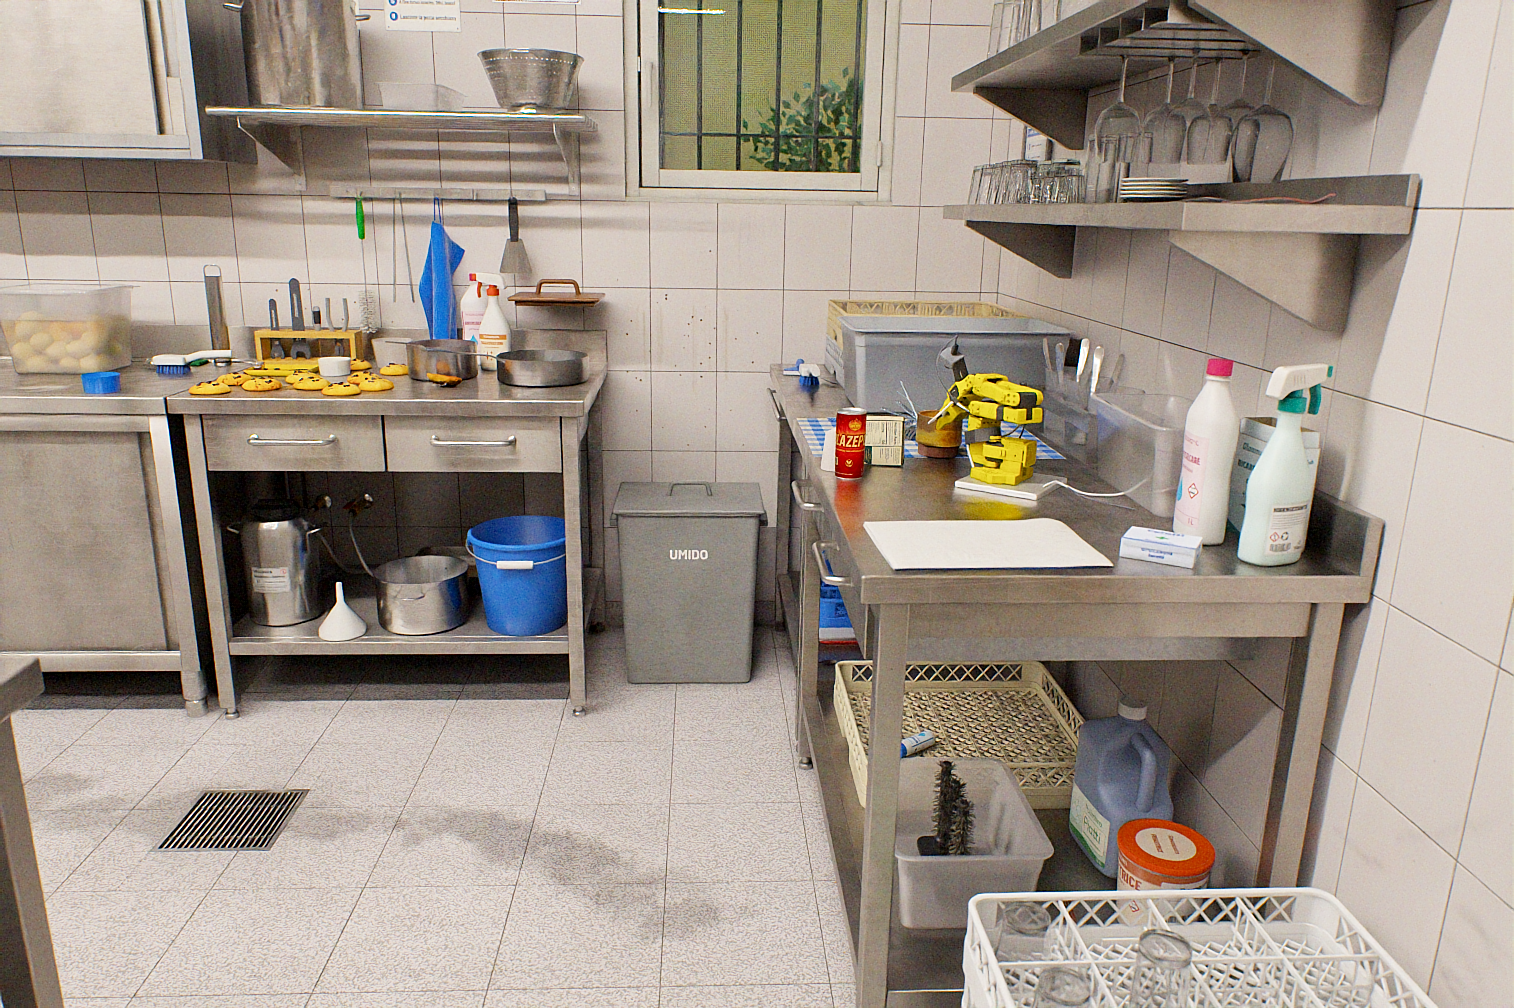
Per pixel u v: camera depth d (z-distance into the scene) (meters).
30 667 1.103
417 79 3.066
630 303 3.262
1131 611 1.473
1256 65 1.766
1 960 1.135
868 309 3.302
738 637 3.071
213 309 3.060
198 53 2.732
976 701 2.527
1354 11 1.399
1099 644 1.621
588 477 3.401
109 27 2.675
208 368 3.059
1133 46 1.635
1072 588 1.427
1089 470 2.009
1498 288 1.228
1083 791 1.959
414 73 3.061
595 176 3.160
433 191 3.069
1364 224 1.366
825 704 2.546
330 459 2.675
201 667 2.790
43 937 1.159
